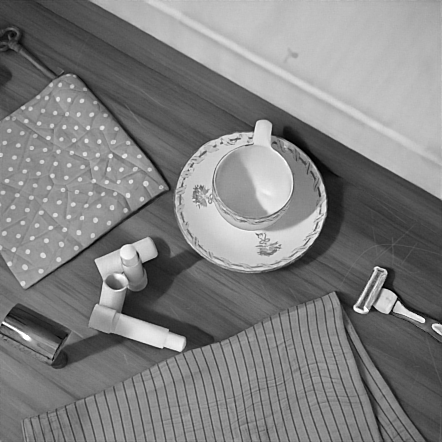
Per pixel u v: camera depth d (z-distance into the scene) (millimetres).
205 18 213
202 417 566
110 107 672
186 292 606
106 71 686
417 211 618
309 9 215
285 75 207
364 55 209
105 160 644
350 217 636
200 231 609
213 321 597
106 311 554
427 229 633
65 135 654
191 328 594
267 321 583
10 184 635
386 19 214
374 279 600
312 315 588
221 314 600
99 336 590
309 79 206
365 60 208
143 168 637
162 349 587
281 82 210
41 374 577
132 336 554
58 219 623
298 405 570
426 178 207
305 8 215
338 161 626
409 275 617
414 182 212
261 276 613
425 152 198
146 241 603
